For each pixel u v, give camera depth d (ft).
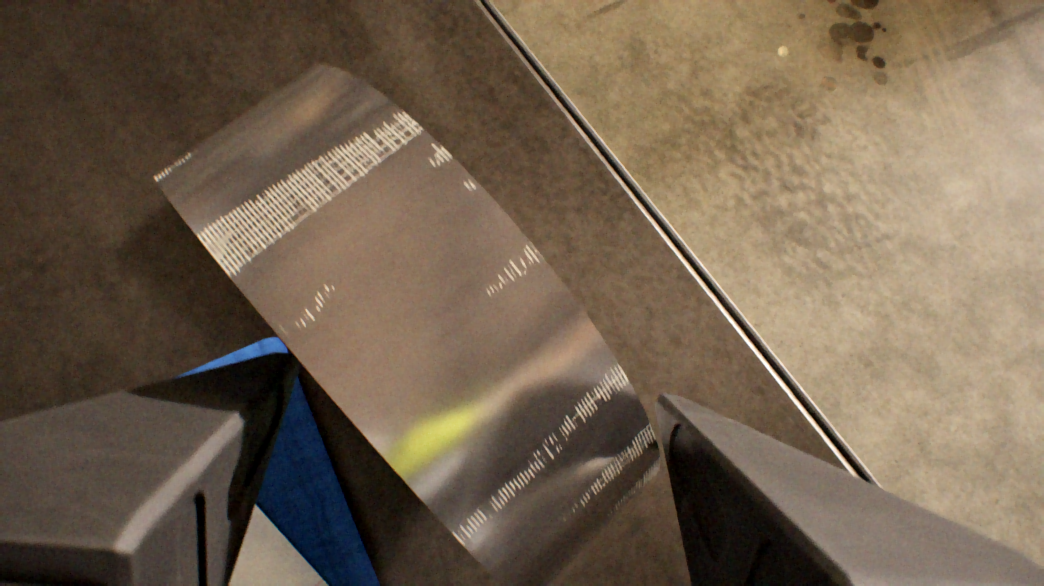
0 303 0.630
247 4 0.749
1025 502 3.581
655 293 0.659
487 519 0.306
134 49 0.725
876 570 0.216
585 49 4.393
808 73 4.402
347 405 0.277
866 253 4.007
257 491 0.311
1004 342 3.863
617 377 0.323
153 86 0.711
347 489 0.590
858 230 4.054
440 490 0.291
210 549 0.249
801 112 4.304
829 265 3.973
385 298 0.287
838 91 4.366
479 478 0.299
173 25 0.736
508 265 0.299
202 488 0.231
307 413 0.600
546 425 0.309
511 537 0.318
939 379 3.778
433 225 0.297
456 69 0.733
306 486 0.581
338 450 0.600
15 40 0.722
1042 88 4.436
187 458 0.226
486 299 0.296
